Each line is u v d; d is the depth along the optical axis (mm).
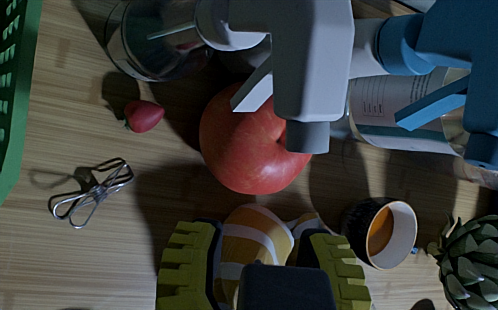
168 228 382
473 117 199
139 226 370
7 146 231
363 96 370
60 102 329
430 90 319
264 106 329
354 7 412
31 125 321
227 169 338
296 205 442
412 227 452
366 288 180
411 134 346
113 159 353
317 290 118
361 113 376
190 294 166
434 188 537
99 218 354
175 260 183
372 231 457
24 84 231
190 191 388
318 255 201
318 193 453
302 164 352
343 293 175
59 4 319
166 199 378
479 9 212
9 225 322
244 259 347
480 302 439
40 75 320
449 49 221
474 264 450
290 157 341
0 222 318
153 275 381
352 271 190
